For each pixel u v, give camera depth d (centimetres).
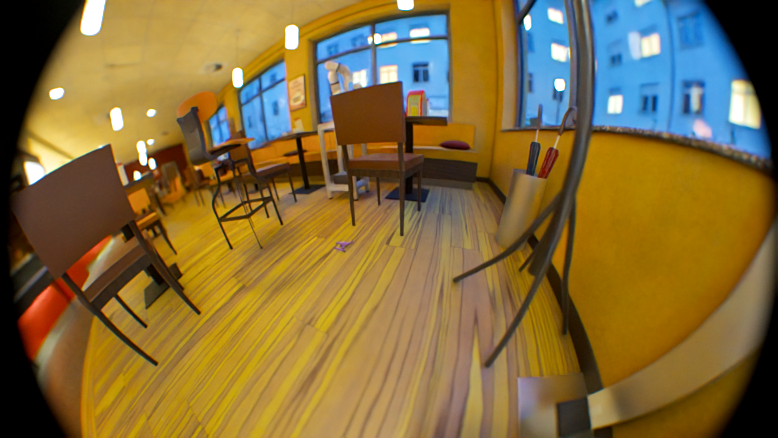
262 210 158.8
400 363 44.1
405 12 123.2
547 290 60.7
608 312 25.2
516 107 134.5
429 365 42.9
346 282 74.7
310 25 141.9
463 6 93.0
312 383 36.6
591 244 39.7
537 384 29.2
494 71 137.5
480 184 212.8
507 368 37.4
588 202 42.3
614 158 26.1
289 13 101.7
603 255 32.8
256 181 122.8
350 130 80.9
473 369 39.7
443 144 170.2
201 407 16.6
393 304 64.4
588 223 42.3
